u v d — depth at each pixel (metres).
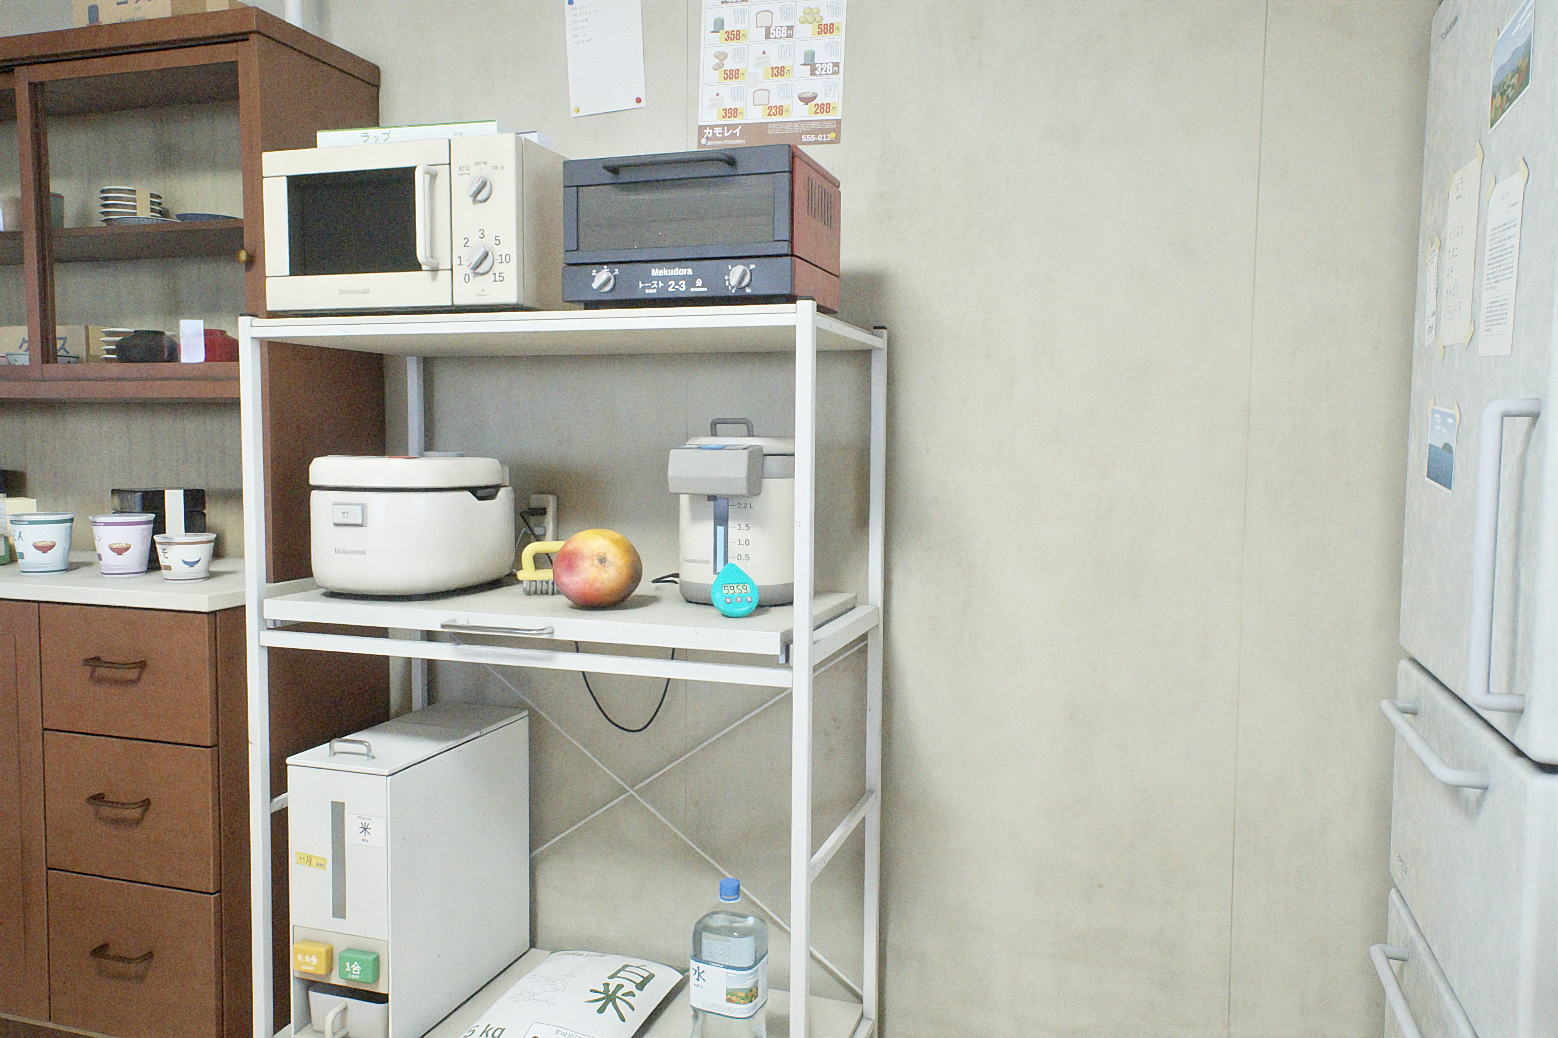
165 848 1.872
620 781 2.060
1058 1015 1.870
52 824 1.947
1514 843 1.103
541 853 2.164
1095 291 1.778
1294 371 1.696
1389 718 1.457
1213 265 1.722
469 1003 1.944
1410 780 1.542
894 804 1.935
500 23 2.079
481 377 2.140
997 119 1.809
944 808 1.908
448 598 1.783
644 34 1.991
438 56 2.124
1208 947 1.788
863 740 1.946
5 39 2.038
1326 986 1.737
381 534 1.709
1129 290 1.762
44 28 2.418
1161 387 1.756
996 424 1.840
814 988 2.004
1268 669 1.733
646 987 1.895
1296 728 1.726
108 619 1.880
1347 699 1.702
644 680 2.072
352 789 1.750
